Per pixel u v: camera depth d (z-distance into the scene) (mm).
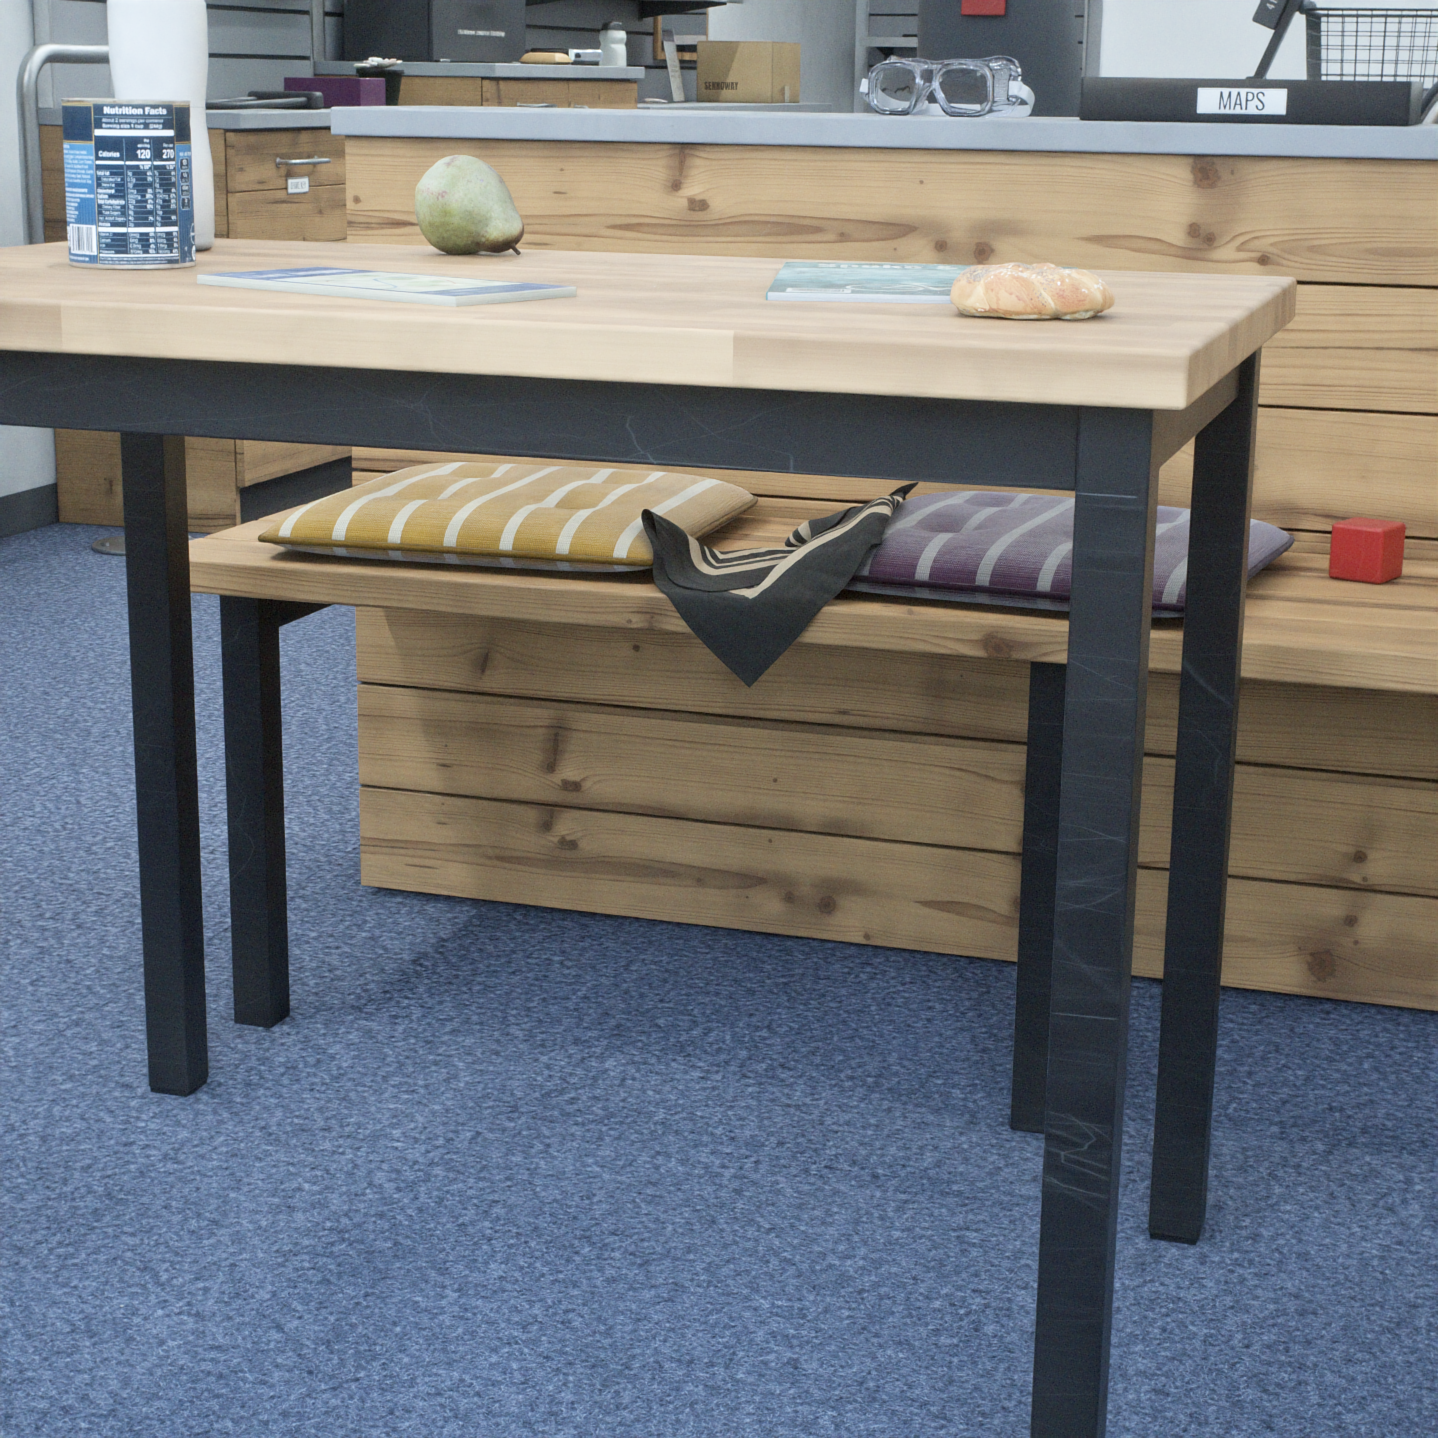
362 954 2613
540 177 2553
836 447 1426
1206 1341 1833
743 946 2654
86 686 3732
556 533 2221
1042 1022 2166
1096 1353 1492
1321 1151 2163
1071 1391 1503
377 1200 2043
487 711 2706
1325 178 2323
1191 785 1900
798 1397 1747
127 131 1734
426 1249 1959
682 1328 1841
